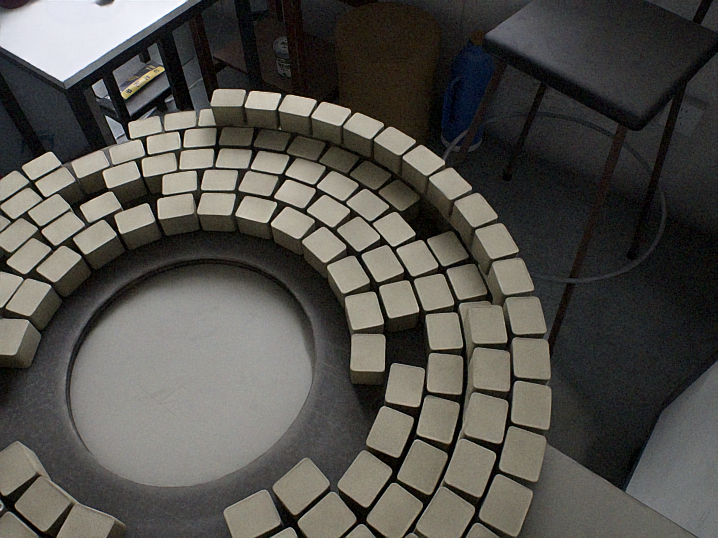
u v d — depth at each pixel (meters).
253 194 0.545
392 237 0.515
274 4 2.012
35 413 0.450
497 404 0.403
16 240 0.516
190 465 0.440
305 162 0.566
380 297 0.486
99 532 0.380
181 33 2.256
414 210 0.546
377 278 0.491
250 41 1.375
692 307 1.550
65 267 0.499
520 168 1.837
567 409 1.395
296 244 0.522
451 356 0.450
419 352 0.478
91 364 0.487
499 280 0.459
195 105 2.016
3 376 0.468
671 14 1.104
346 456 0.431
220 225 0.542
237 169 0.564
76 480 0.422
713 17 1.282
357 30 1.608
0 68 1.307
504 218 1.725
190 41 2.225
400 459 0.417
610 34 1.066
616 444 1.345
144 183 0.585
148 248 0.540
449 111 1.722
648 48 1.042
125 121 1.690
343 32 1.603
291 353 0.492
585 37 1.060
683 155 1.557
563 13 1.103
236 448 0.447
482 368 0.418
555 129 1.753
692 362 1.460
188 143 0.583
